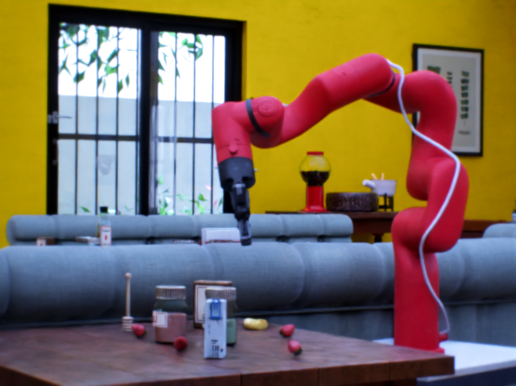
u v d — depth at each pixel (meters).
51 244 4.559
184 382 1.842
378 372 2.034
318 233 6.304
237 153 2.602
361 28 7.622
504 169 8.232
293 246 2.947
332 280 2.932
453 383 2.519
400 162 7.786
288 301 2.904
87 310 2.641
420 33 7.858
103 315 2.697
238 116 2.633
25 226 5.499
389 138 7.740
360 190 7.629
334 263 2.939
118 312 2.703
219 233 4.916
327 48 7.494
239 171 2.586
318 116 2.719
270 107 2.628
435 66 7.896
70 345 2.205
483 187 8.139
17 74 6.487
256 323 2.473
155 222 5.842
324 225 6.330
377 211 7.325
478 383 2.583
